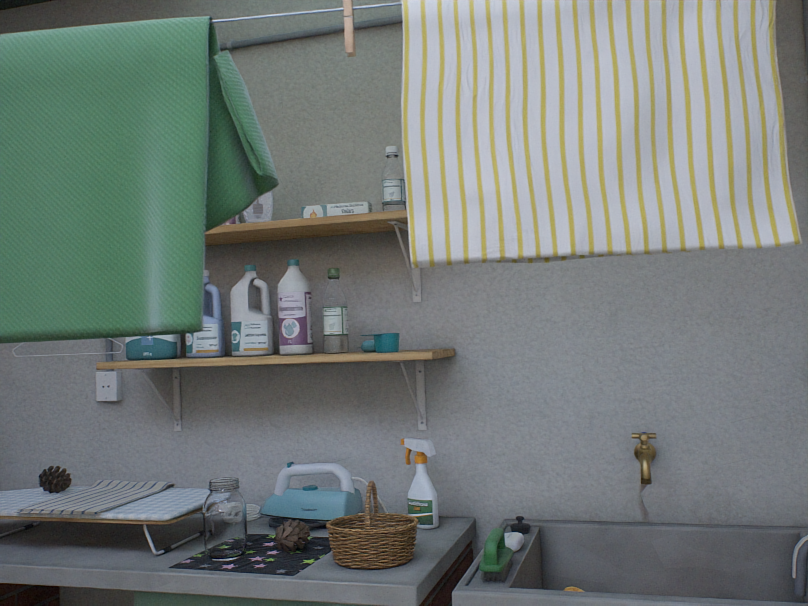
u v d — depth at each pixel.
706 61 0.896
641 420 2.043
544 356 2.117
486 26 0.926
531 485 2.118
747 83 0.892
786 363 1.950
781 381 1.952
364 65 2.282
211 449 2.389
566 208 0.912
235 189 0.981
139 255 0.962
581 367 2.089
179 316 0.917
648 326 2.044
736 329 1.985
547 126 0.916
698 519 1.998
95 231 0.962
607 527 2.000
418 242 0.926
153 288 0.945
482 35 0.927
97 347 2.512
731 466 1.979
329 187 2.303
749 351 1.975
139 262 0.961
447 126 0.932
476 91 0.928
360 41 2.287
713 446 1.992
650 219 0.901
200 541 2.004
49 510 1.916
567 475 2.092
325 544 1.923
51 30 0.993
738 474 1.974
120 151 0.966
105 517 1.880
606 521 2.040
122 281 0.962
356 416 2.262
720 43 0.893
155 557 1.872
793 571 1.727
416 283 2.216
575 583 2.018
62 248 0.964
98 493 2.108
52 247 0.967
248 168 1.008
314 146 2.320
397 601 1.595
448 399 2.188
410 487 2.072
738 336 1.983
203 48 0.957
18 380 2.594
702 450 1.999
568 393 2.096
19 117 0.979
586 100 0.912
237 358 2.101
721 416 1.989
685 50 0.907
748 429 1.970
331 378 2.286
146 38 0.966
